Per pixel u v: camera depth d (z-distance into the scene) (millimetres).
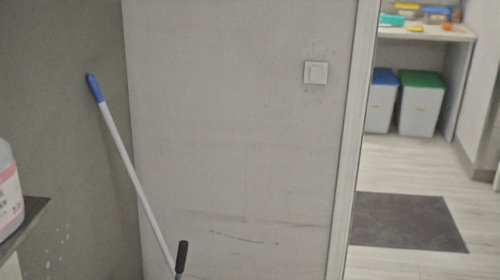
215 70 1967
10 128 1236
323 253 2282
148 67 1993
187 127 2087
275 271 2357
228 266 2376
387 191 3545
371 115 4327
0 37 1167
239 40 1905
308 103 1982
